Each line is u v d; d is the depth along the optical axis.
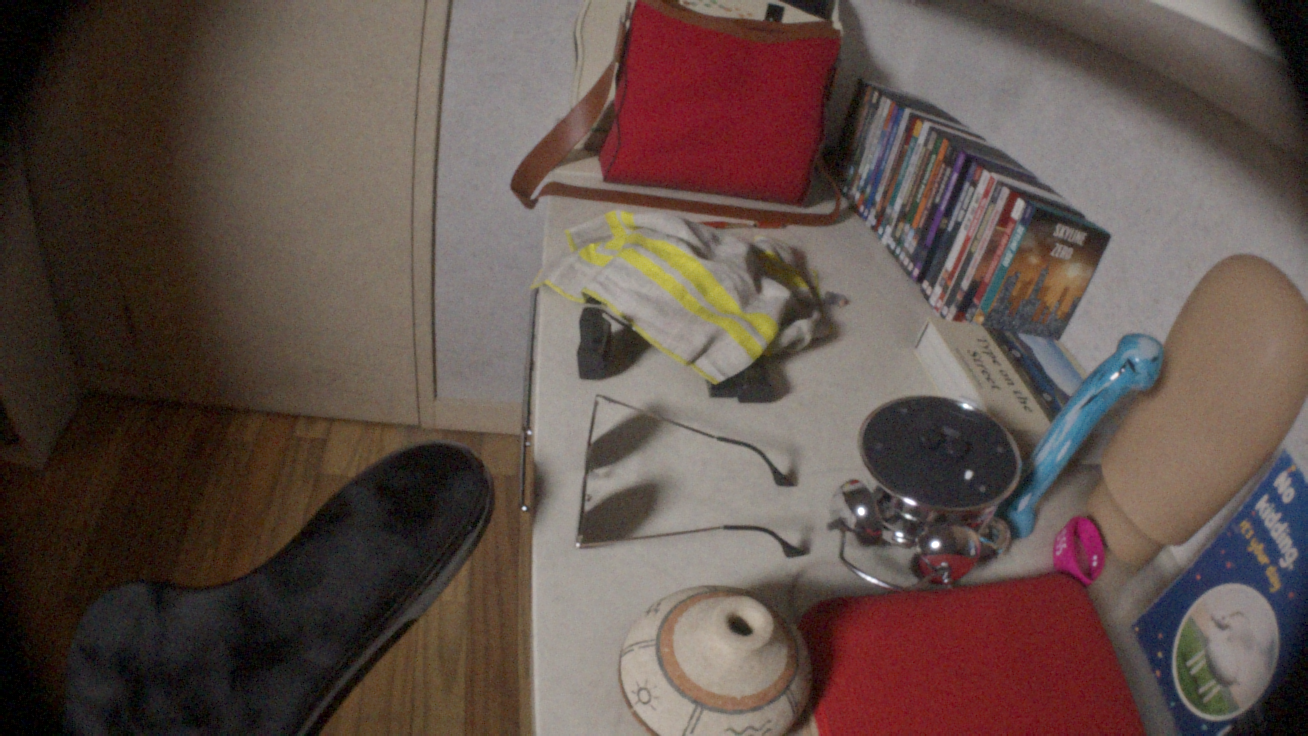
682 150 0.788
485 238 1.160
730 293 0.539
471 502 0.352
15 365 0.857
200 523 1.058
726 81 0.739
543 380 0.499
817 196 0.952
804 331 0.561
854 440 0.514
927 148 0.741
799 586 0.390
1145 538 0.428
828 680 0.305
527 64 0.960
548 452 0.442
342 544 0.314
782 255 0.699
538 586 0.357
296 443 1.296
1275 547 0.258
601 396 0.449
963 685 0.308
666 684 0.270
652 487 0.435
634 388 0.512
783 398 0.539
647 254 0.550
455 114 0.997
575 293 0.593
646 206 0.786
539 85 0.987
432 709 0.924
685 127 0.762
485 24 0.902
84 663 0.207
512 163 1.072
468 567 1.170
